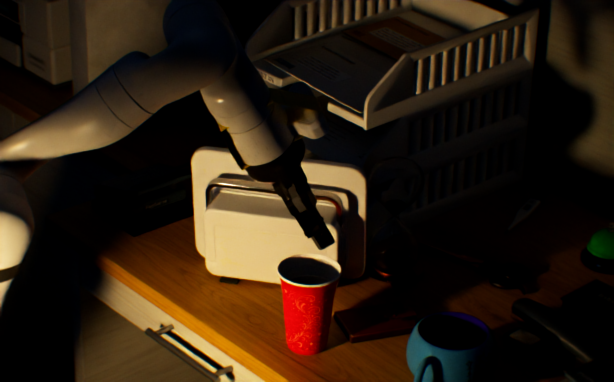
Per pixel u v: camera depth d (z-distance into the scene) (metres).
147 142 2.583
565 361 2.043
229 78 1.820
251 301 2.169
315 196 2.120
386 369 2.034
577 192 2.455
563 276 2.242
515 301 2.072
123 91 1.780
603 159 2.395
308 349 2.052
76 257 2.393
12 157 1.847
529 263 2.271
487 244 2.316
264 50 2.381
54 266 2.823
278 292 2.190
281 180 1.895
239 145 1.861
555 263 2.272
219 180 2.149
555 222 2.377
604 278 2.239
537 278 2.236
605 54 2.334
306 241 2.143
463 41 2.277
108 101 1.784
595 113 2.381
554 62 2.413
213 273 2.211
